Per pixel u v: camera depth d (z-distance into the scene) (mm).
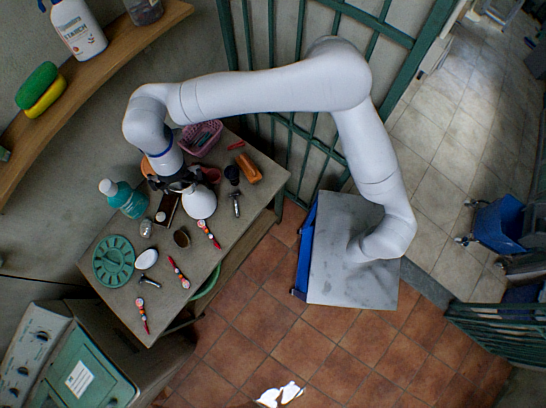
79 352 704
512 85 2174
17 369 576
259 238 1443
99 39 401
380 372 1424
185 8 462
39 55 364
